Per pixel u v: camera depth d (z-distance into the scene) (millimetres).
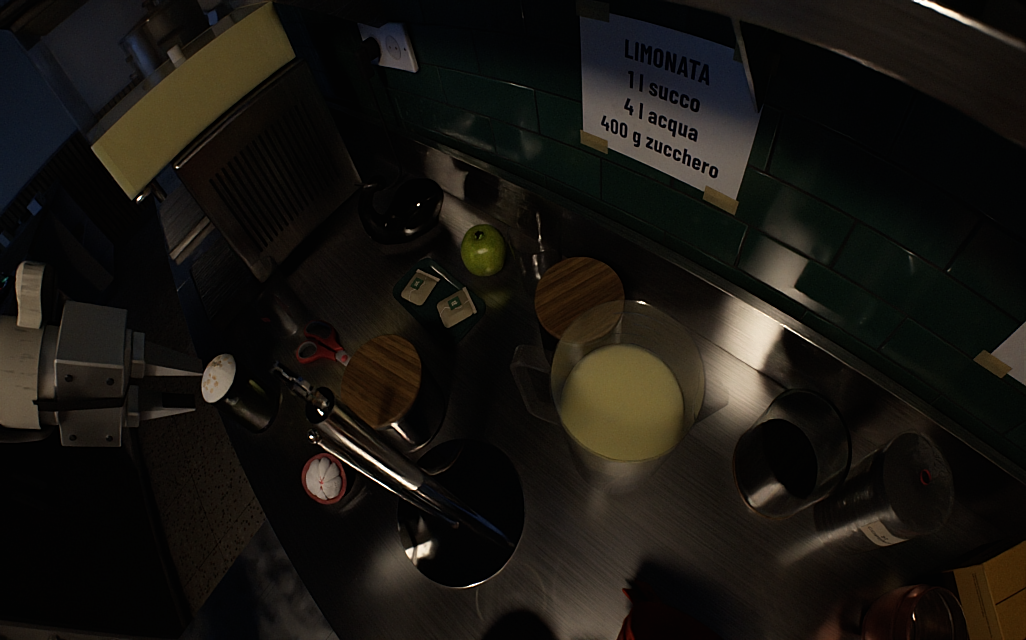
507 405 518
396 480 298
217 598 504
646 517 411
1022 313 190
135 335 229
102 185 2568
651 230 505
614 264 559
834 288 348
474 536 428
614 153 463
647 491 427
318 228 799
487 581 401
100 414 203
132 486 1289
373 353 475
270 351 637
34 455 819
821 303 372
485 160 664
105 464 1195
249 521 1345
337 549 440
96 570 805
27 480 726
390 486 422
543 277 495
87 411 193
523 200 613
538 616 373
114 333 208
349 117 868
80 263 2170
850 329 359
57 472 890
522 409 511
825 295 362
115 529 1019
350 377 462
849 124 248
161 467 1531
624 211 520
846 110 243
